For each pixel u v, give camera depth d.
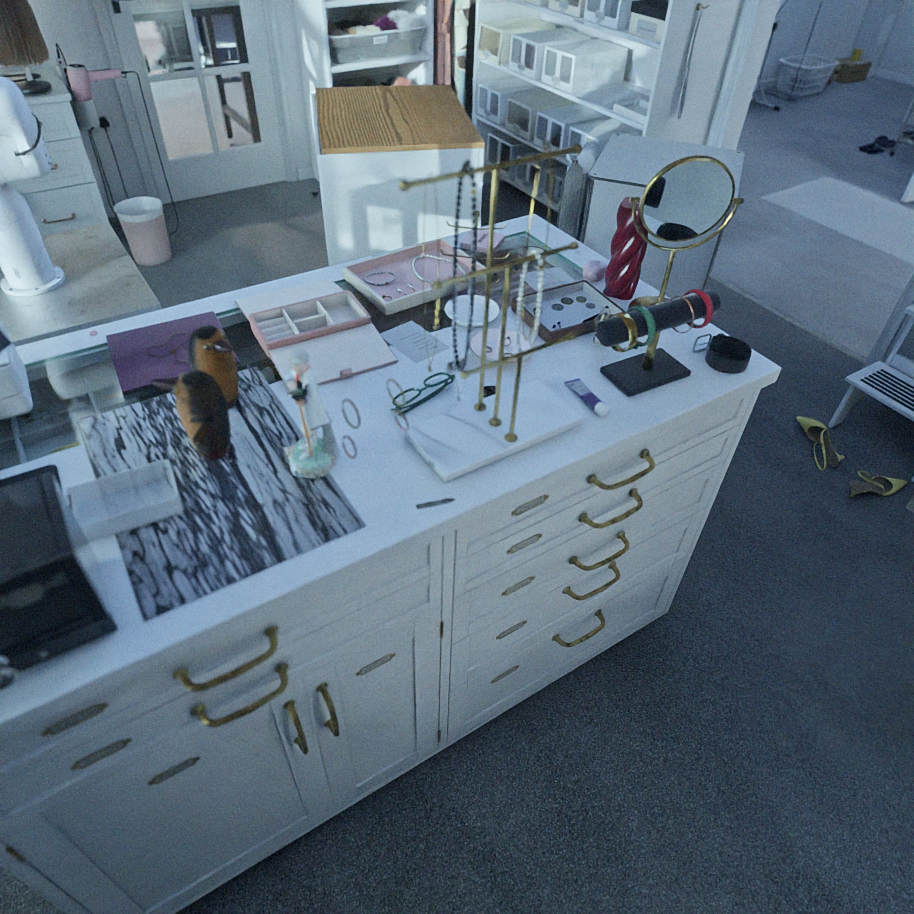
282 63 3.816
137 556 0.949
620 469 1.262
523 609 1.384
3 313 1.412
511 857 1.515
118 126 3.573
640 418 1.202
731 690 1.821
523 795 1.611
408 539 0.994
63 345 1.317
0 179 1.329
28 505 0.791
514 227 1.748
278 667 1.033
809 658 1.897
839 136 5.126
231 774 1.163
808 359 2.964
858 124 5.347
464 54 3.809
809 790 1.637
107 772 0.964
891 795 1.634
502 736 1.714
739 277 3.486
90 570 0.820
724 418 1.371
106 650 0.846
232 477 1.066
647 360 1.267
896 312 2.706
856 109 5.632
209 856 1.300
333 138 2.575
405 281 1.520
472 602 1.261
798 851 1.539
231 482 1.058
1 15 2.731
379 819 1.565
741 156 2.289
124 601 0.898
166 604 0.894
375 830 1.548
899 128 5.301
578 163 2.365
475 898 1.456
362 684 1.221
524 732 1.722
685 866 1.511
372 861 1.502
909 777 1.666
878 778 1.662
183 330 1.350
